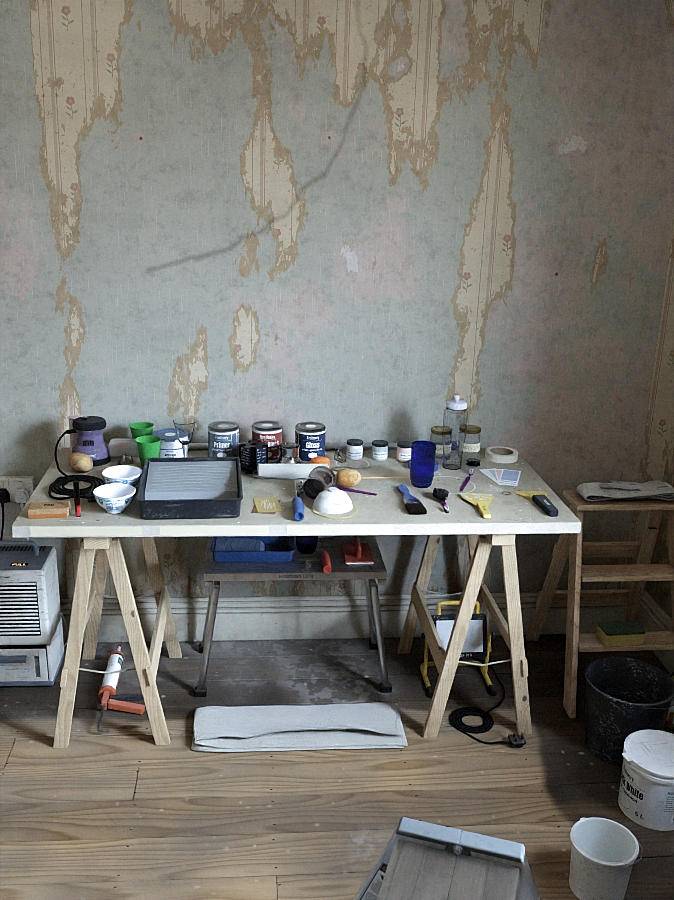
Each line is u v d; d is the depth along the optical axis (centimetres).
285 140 289.0
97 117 281.7
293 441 321.4
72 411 310.7
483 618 317.2
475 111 291.3
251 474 290.6
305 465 286.4
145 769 269.1
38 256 293.4
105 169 286.8
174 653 329.0
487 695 312.6
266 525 251.3
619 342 320.7
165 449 294.2
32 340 301.8
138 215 292.2
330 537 321.7
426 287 308.2
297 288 304.3
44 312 299.2
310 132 288.9
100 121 282.1
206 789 261.5
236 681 316.4
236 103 284.1
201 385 311.9
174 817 249.8
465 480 290.0
